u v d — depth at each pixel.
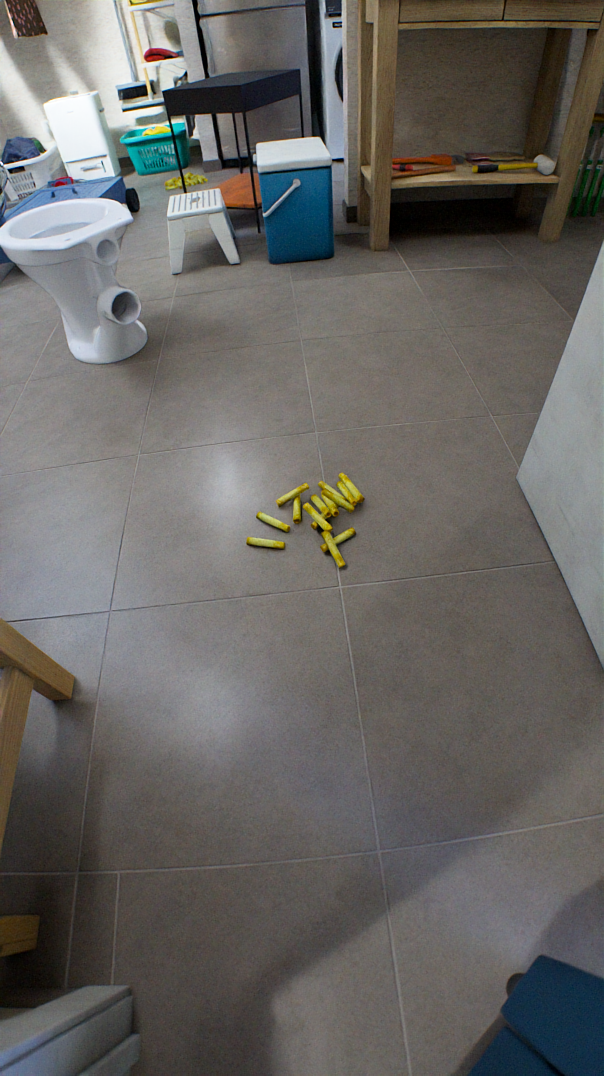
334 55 2.265
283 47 2.277
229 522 1.002
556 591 0.850
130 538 0.997
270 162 1.477
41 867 0.640
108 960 0.569
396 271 1.670
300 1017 0.524
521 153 1.809
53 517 1.053
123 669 0.822
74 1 2.345
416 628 0.830
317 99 2.789
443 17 1.197
